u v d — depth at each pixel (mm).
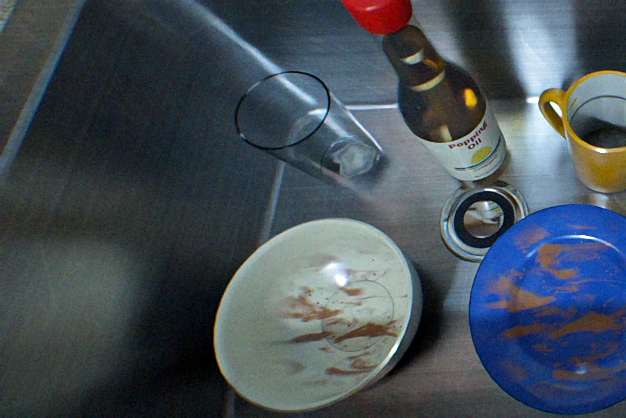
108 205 280
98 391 268
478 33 370
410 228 405
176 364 316
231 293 319
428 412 353
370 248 374
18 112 244
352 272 378
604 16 362
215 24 339
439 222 406
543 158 434
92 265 270
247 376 308
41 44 259
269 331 345
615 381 350
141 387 292
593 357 367
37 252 245
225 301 315
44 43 260
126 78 296
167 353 310
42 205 248
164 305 310
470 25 362
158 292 307
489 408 356
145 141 305
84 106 271
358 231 349
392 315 371
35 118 248
